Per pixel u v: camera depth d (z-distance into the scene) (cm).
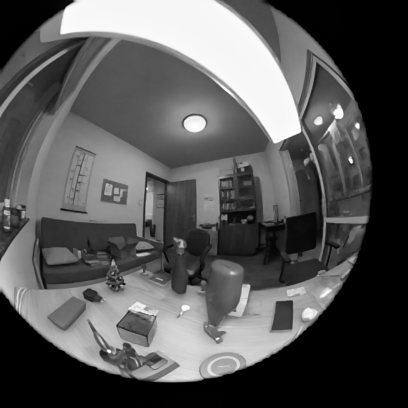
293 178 129.3
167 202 349.6
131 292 30.3
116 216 198.8
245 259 169.1
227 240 220.1
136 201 249.6
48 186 100.0
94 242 131.8
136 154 267.2
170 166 381.0
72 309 8.8
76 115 137.7
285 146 132.8
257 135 187.7
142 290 33.1
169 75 99.3
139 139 234.2
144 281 40.7
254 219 219.6
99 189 177.2
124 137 224.1
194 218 292.6
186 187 328.9
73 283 51.4
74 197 135.1
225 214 244.3
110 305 19.4
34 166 46.6
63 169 123.4
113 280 29.7
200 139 229.9
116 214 199.7
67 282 46.9
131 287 34.0
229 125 177.6
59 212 109.8
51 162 105.7
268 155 219.8
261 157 245.7
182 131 208.1
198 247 137.4
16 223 16.6
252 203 235.7
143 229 251.4
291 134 7.5
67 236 100.0
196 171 346.0
